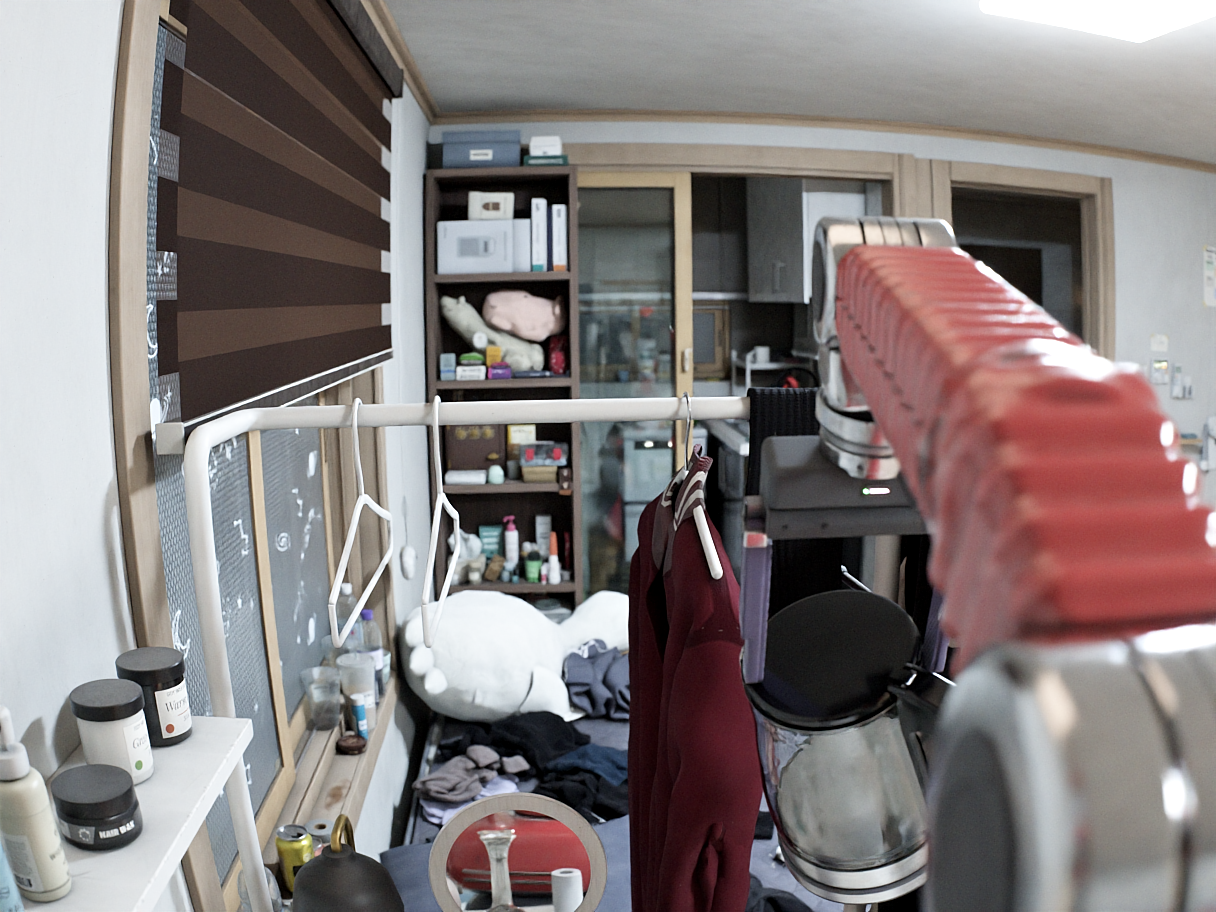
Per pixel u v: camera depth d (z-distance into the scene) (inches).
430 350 146.88
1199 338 169.44
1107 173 163.34
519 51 114.12
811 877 29.88
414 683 105.99
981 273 16.95
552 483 151.16
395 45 105.57
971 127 157.75
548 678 113.48
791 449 23.90
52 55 27.15
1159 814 5.96
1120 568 8.54
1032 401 10.61
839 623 27.67
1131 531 9.05
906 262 17.71
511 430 157.12
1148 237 165.71
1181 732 6.35
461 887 37.12
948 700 9.12
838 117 156.63
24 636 26.53
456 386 147.97
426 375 150.89
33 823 19.62
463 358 148.30
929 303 14.99
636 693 54.14
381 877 35.91
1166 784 6.08
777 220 195.66
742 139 157.68
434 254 145.83
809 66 121.37
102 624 32.96
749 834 39.60
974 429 10.56
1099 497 9.57
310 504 93.83
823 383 22.78
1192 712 6.47
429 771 105.61
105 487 34.08
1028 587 8.68
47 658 28.03
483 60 117.93
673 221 160.01
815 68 122.34
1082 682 6.91
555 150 144.85
